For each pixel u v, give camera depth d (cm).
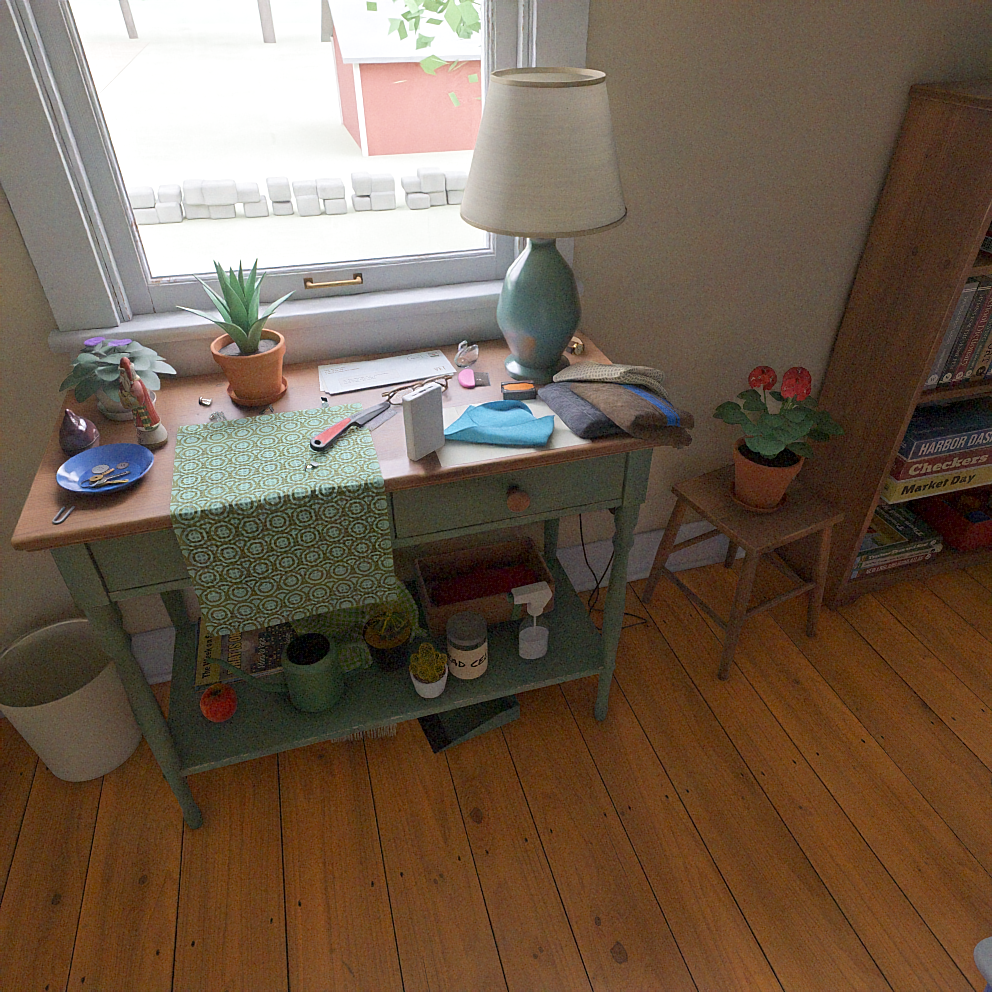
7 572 153.9
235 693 147.8
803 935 133.5
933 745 165.5
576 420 118.9
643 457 125.6
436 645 163.5
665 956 130.5
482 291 145.8
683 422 118.0
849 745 165.2
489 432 117.3
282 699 151.7
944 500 222.9
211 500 105.1
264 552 109.9
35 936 133.9
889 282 161.3
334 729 145.7
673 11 129.4
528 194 109.6
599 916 135.7
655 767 160.3
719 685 178.4
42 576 156.8
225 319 124.5
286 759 161.9
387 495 115.1
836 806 153.4
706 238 156.3
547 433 117.7
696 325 168.2
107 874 142.4
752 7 132.9
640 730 167.9
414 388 128.6
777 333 176.3
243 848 146.0
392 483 110.6
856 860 144.5
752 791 155.9
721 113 142.0
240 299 120.5
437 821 150.3
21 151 112.8
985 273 146.4
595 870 142.4
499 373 138.6
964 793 156.3
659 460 188.9
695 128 142.1
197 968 129.3
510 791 155.6
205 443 117.7
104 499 105.9
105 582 109.6
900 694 176.7
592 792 155.5
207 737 144.4
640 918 135.5
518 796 154.7
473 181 115.4
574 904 137.4
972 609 199.8
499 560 181.3
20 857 145.3
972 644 189.7
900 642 190.1
